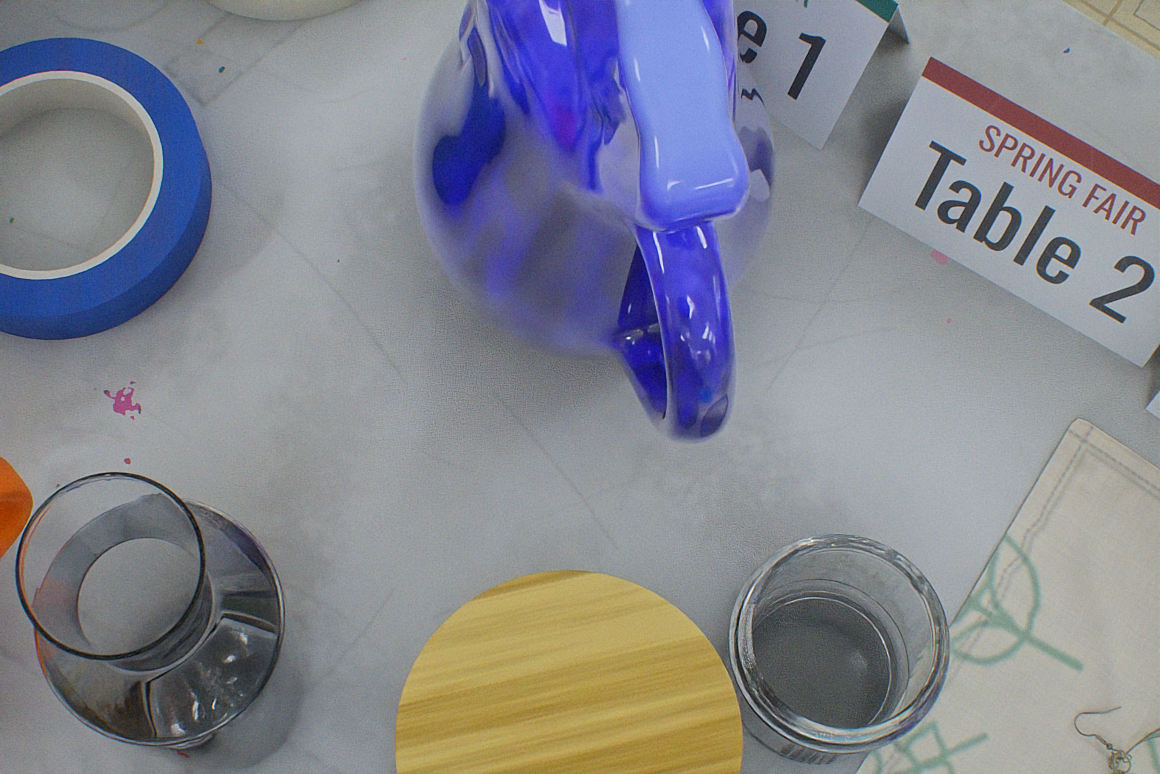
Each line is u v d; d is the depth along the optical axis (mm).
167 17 725
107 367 679
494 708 385
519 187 564
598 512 667
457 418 677
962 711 648
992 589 661
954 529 669
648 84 464
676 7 466
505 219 583
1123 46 732
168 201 675
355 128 712
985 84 725
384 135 711
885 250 702
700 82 466
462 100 582
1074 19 735
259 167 706
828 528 668
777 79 706
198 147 682
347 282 692
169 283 685
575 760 382
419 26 726
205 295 689
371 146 709
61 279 664
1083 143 642
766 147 617
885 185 695
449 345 685
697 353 520
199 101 714
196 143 682
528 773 381
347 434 674
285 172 705
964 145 667
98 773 634
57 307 661
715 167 470
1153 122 722
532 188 558
